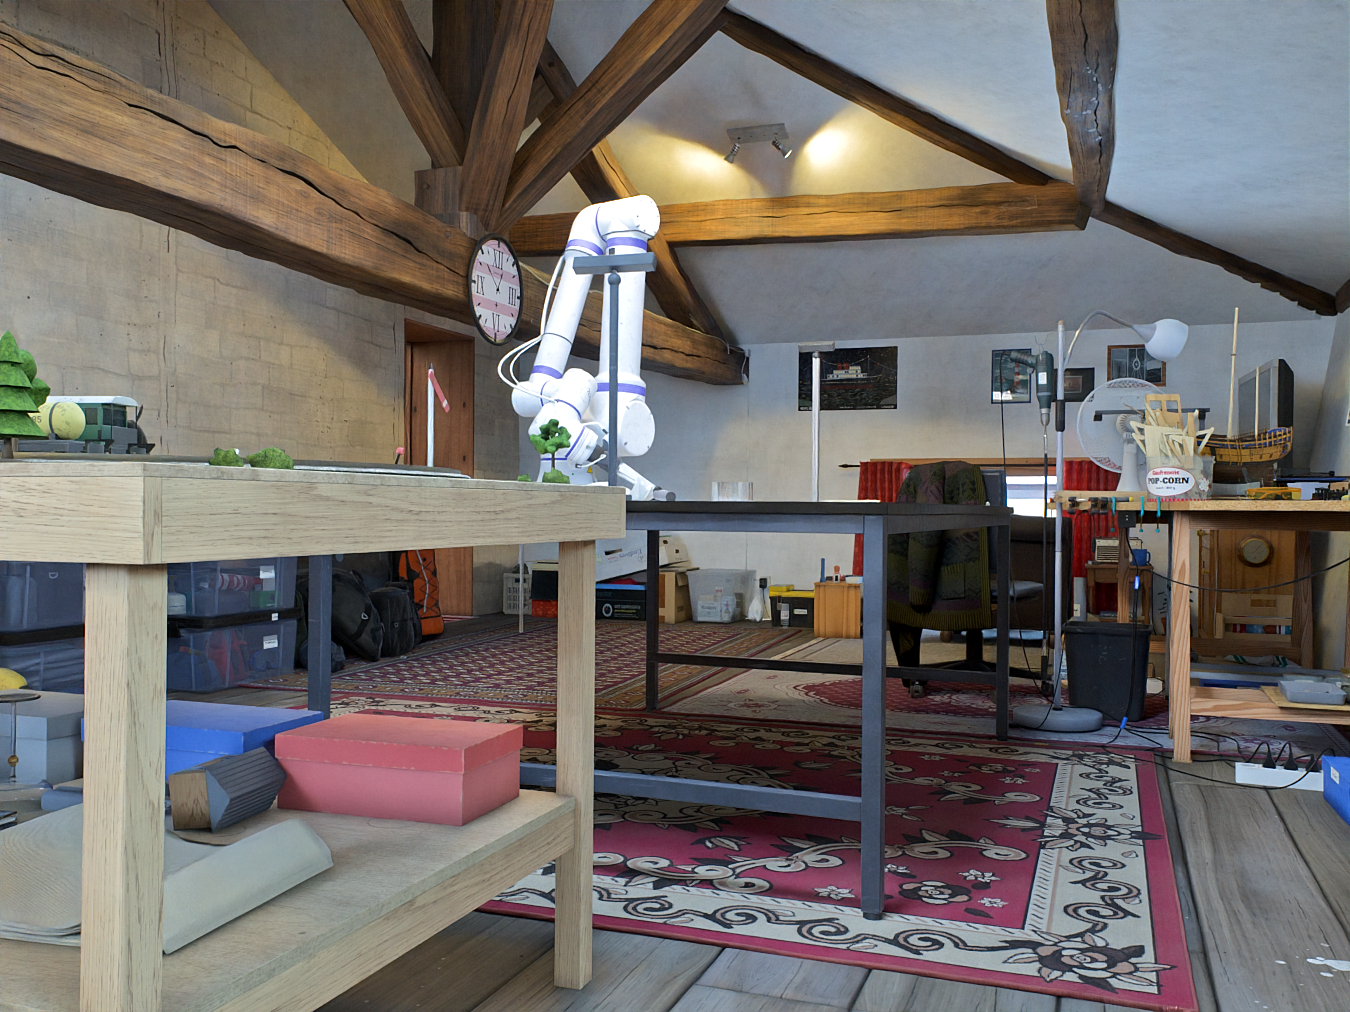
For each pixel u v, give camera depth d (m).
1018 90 4.804
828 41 5.108
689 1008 1.774
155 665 1.014
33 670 4.191
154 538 0.958
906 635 4.660
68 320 4.917
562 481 1.694
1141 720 4.224
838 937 2.053
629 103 4.969
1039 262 6.688
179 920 1.209
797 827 2.754
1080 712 4.063
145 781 1.005
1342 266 6.125
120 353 5.163
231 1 5.612
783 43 5.284
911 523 2.365
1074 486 7.196
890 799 3.030
